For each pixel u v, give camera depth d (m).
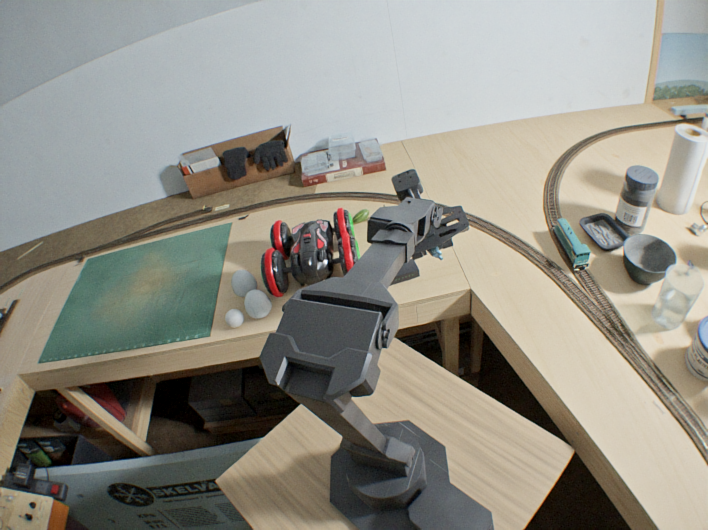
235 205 1.337
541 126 1.375
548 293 0.841
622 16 1.172
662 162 1.104
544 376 0.705
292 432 0.755
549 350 0.742
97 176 1.385
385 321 0.348
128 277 1.164
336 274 1.009
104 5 1.016
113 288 1.139
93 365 0.943
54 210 1.447
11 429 0.870
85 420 1.317
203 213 1.333
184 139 1.350
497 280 0.897
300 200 1.273
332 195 1.251
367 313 0.350
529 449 0.642
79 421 1.305
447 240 0.727
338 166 1.330
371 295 0.383
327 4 1.114
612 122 1.328
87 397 1.128
